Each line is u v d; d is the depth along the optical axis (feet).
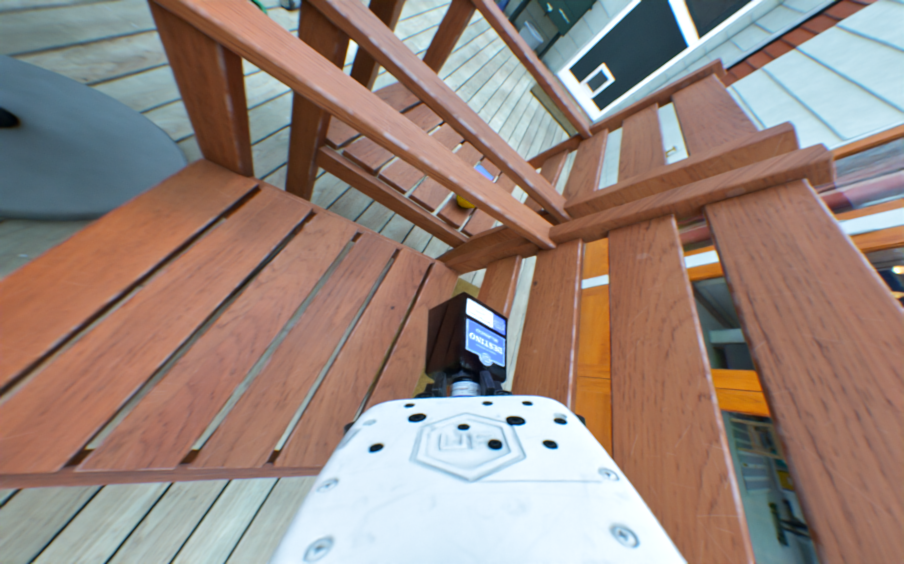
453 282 1.699
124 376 0.793
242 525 1.786
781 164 0.736
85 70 1.969
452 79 5.057
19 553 1.312
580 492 0.219
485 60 6.183
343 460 0.273
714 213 0.835
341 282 1.266
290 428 2.087
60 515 1.405
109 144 1.773
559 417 0.360
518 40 1.746
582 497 0.213
